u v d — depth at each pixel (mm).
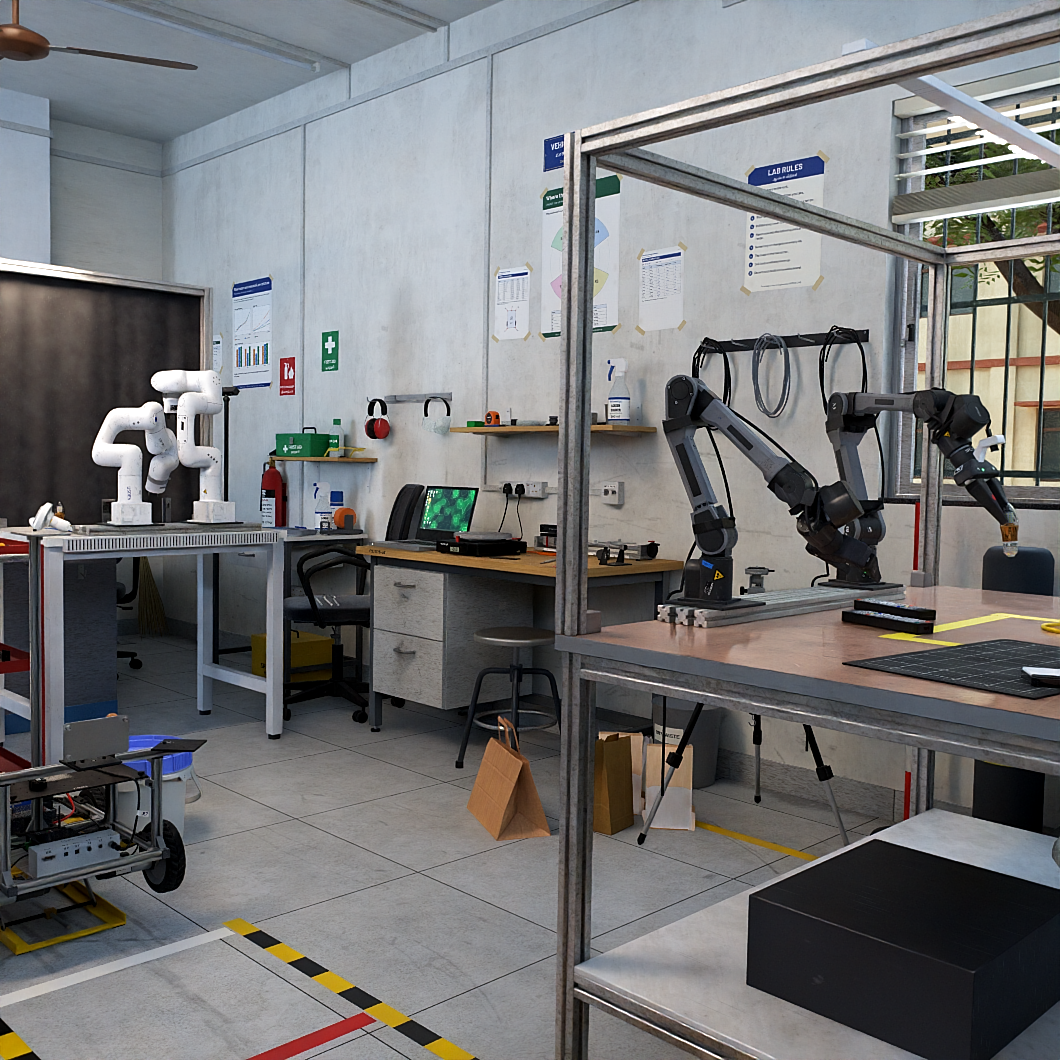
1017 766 1371
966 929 1734
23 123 5980
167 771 3099
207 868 2990
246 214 6198
